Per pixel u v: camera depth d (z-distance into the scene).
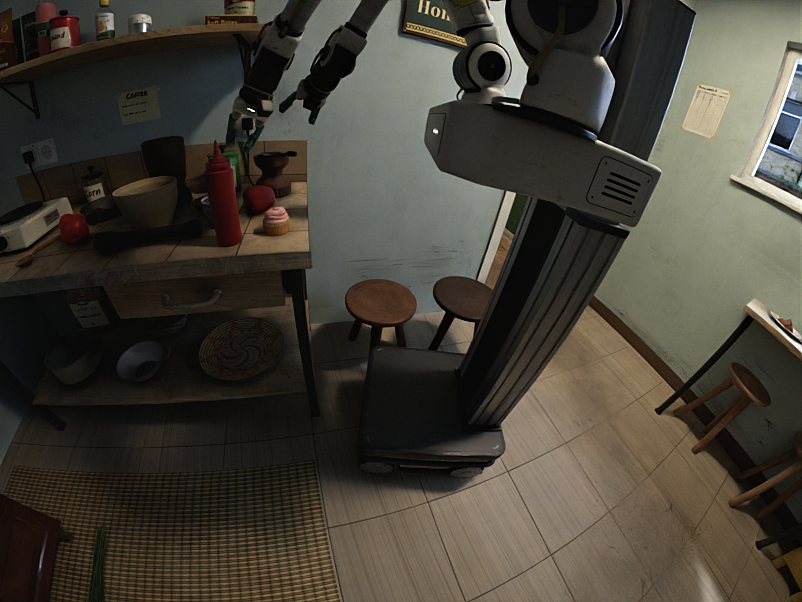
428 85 0.835
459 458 0.699
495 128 0.228
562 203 0.268
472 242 1.347
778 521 0.509
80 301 0.725
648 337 1.455
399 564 0.613
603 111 0.188
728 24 0.582
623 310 1.635
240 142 0.769
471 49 0.410
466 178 0.271
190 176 0.772
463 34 0.442
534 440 0.991
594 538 0.665
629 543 0.632
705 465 0.849
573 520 0.725
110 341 0.804
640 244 1.471
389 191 1.058
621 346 1.555
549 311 0.485
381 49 0.720
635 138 0.299
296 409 0.982
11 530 0.209
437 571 0.603
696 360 1.142
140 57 0.491
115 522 0.487
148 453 0.698
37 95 0.382
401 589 0.555
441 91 0.860
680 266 1.227
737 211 0.869
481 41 0.401
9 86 0.294
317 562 0.583
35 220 0.399
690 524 0.640
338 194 1.004
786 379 0.652
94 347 0.675
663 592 0.464
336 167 0.937
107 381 0.677
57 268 0.361
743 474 0.727
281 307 1.140
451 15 0.385
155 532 0.516
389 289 1.142
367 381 0.856
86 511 0.467
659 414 1.108
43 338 0.763
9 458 0.436
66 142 0.517
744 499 0.606
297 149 0.848
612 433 1.024
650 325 1.441
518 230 0.602
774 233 0.703
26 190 0.510
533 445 0.972
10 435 0.485
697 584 0.446
